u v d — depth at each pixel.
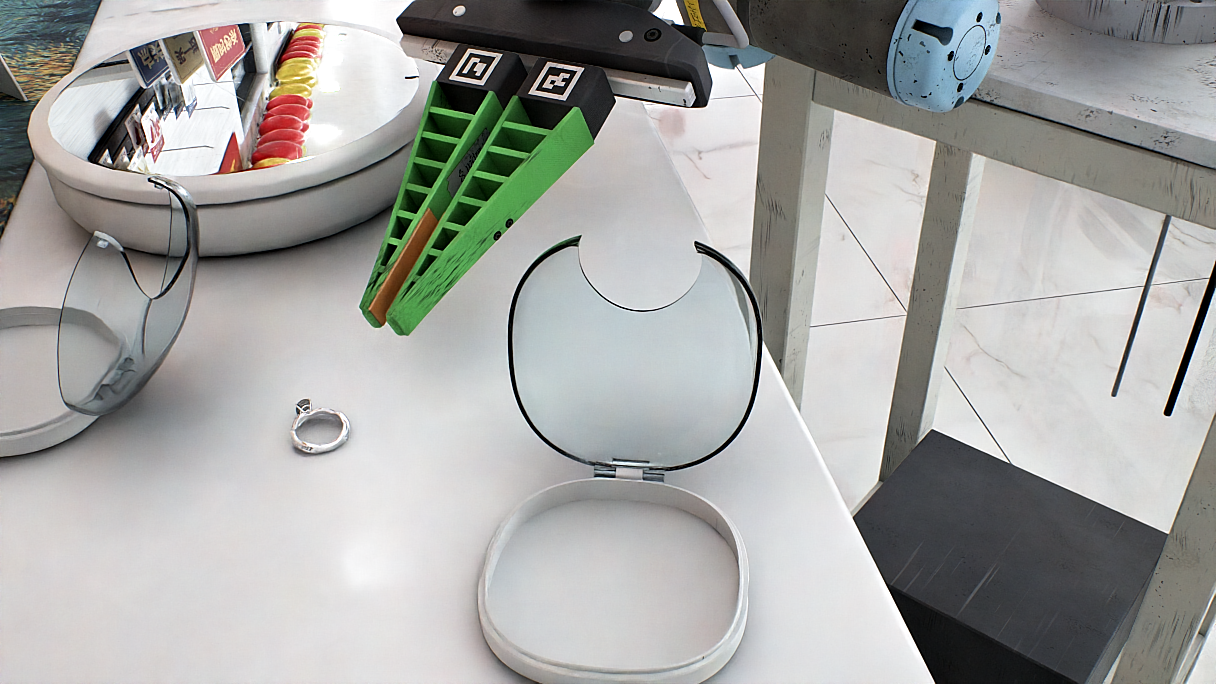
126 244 0.539
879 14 0.542
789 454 0.433
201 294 0.519
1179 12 0.648
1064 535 0.989
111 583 0.384
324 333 0.495
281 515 0.409
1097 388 1.658
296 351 0.485
